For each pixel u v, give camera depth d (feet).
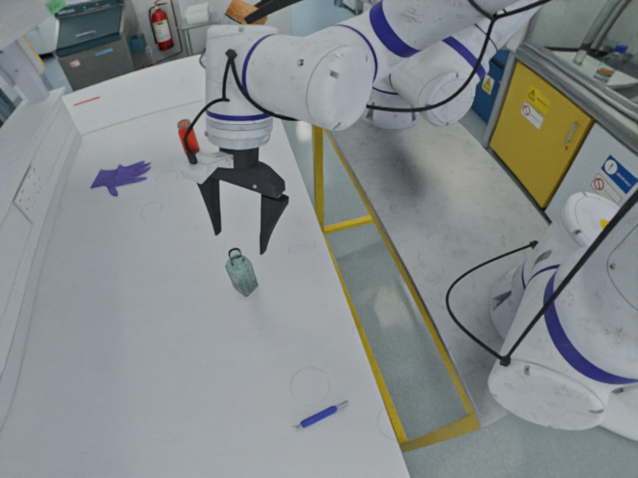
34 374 1.856
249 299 2.265
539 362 1.058
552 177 5.935
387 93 3.099
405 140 3.227
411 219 2.613
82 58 6.954
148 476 1.541
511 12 0.933
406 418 4.366
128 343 2.050
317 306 2.231
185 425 1.748
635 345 0.779
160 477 1.544
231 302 2.251
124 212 2.772
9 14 1.259
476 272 2.312
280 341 2.086
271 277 2.368
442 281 2.276
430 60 2.408
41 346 1.985
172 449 1.653
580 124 4.860
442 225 2.575
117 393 1.834
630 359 0.786
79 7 6.844
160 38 8.564
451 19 1.032
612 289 0.781
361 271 5.862
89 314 2.167
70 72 7.092
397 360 4.902
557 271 1.070
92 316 2.159
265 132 1.553
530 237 2.495
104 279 2.353
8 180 2.026
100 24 6.876
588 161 4.912
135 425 1.721
